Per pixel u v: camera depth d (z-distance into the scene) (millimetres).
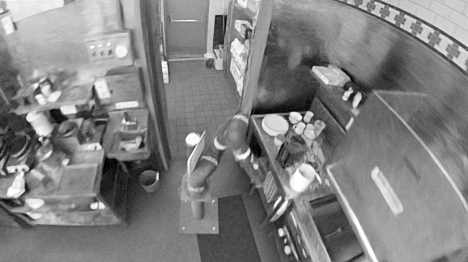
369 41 1241
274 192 1805
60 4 713
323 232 1281
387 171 615
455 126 693
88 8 925
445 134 763
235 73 3627
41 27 860
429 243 402
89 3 905
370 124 689
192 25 4091
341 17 1404
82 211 1343
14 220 1176
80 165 1263
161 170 2344
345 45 1499
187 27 4095
